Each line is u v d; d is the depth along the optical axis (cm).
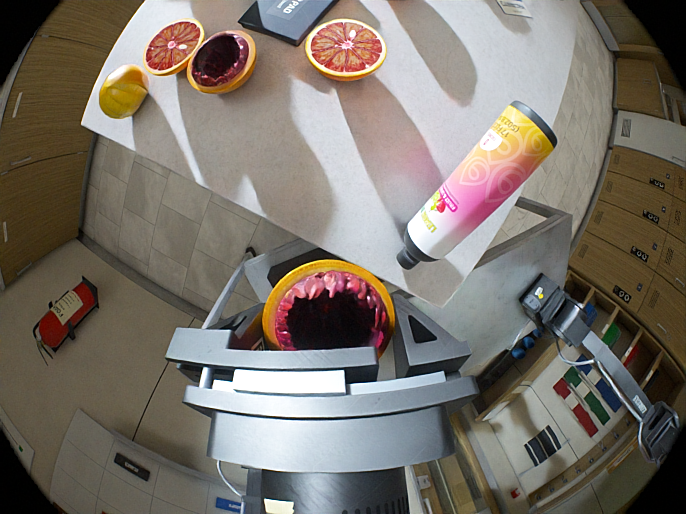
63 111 33.6
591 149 110.5
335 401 6.3
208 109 18.8
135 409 56.2
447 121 21.9
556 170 117.9
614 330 84.4
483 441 144.0
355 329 13.9
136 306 97.9
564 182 122.3
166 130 18.7
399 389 7.1
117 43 10.3
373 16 16.0
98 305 74.7
